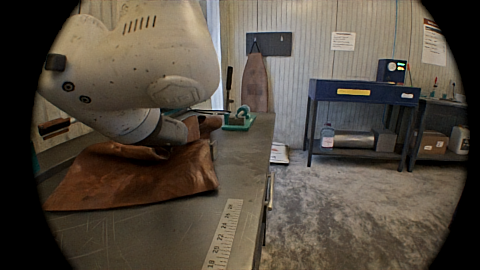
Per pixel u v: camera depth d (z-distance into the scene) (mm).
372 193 1763
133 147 388
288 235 1319
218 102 2456
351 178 2040
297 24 2314
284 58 2476
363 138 2247
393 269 998
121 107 144
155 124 228
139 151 387
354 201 1661
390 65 2073
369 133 2266
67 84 109
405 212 1474
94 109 140
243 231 248
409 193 1724
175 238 234
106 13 702
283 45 2402
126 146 387
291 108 2677
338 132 2318
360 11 2137
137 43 109
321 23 2264
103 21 696
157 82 121
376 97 1916
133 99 134
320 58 2405
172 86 125
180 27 117
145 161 431
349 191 1810
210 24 2155
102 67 110
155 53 111
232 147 532
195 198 314
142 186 338
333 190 1835
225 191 334
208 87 141
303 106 2642
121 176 372
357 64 2352
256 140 588
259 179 371
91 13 627
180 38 115
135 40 109
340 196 1739
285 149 2538
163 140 274
